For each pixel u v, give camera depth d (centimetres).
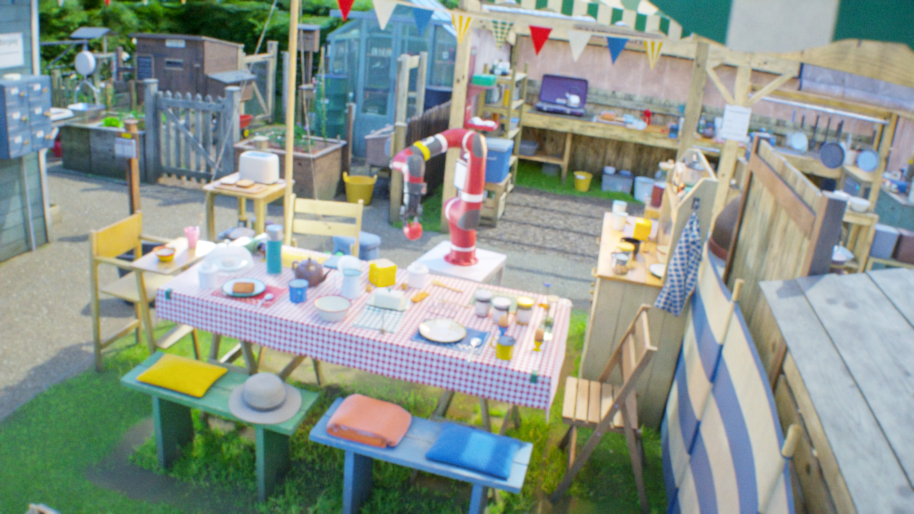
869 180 650.9
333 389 361.3
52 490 256.2
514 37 816.2
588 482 301.7
